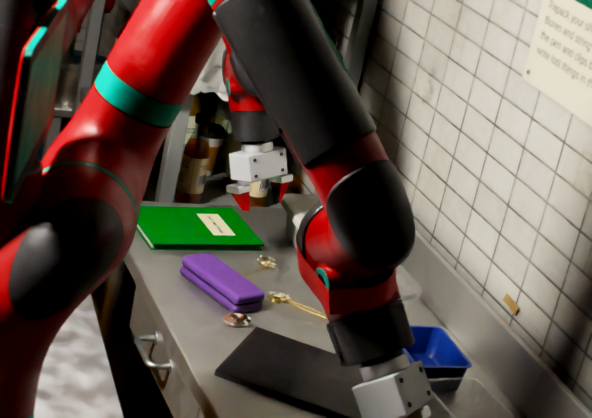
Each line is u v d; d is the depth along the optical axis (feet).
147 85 4.933
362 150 4.198
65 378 5.785
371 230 4.209
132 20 4.967
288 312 6.979
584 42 6.250
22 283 4.465
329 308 4.570
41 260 4.460
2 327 4.510
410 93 7.935
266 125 7.194
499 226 6.940
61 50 4.781
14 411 4.763
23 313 4.490
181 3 4.850
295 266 7.545
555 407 6.189
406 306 7.352
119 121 4.986
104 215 4.578
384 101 8.251
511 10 6.909
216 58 7.905
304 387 6.196
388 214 4.215
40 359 4.714
